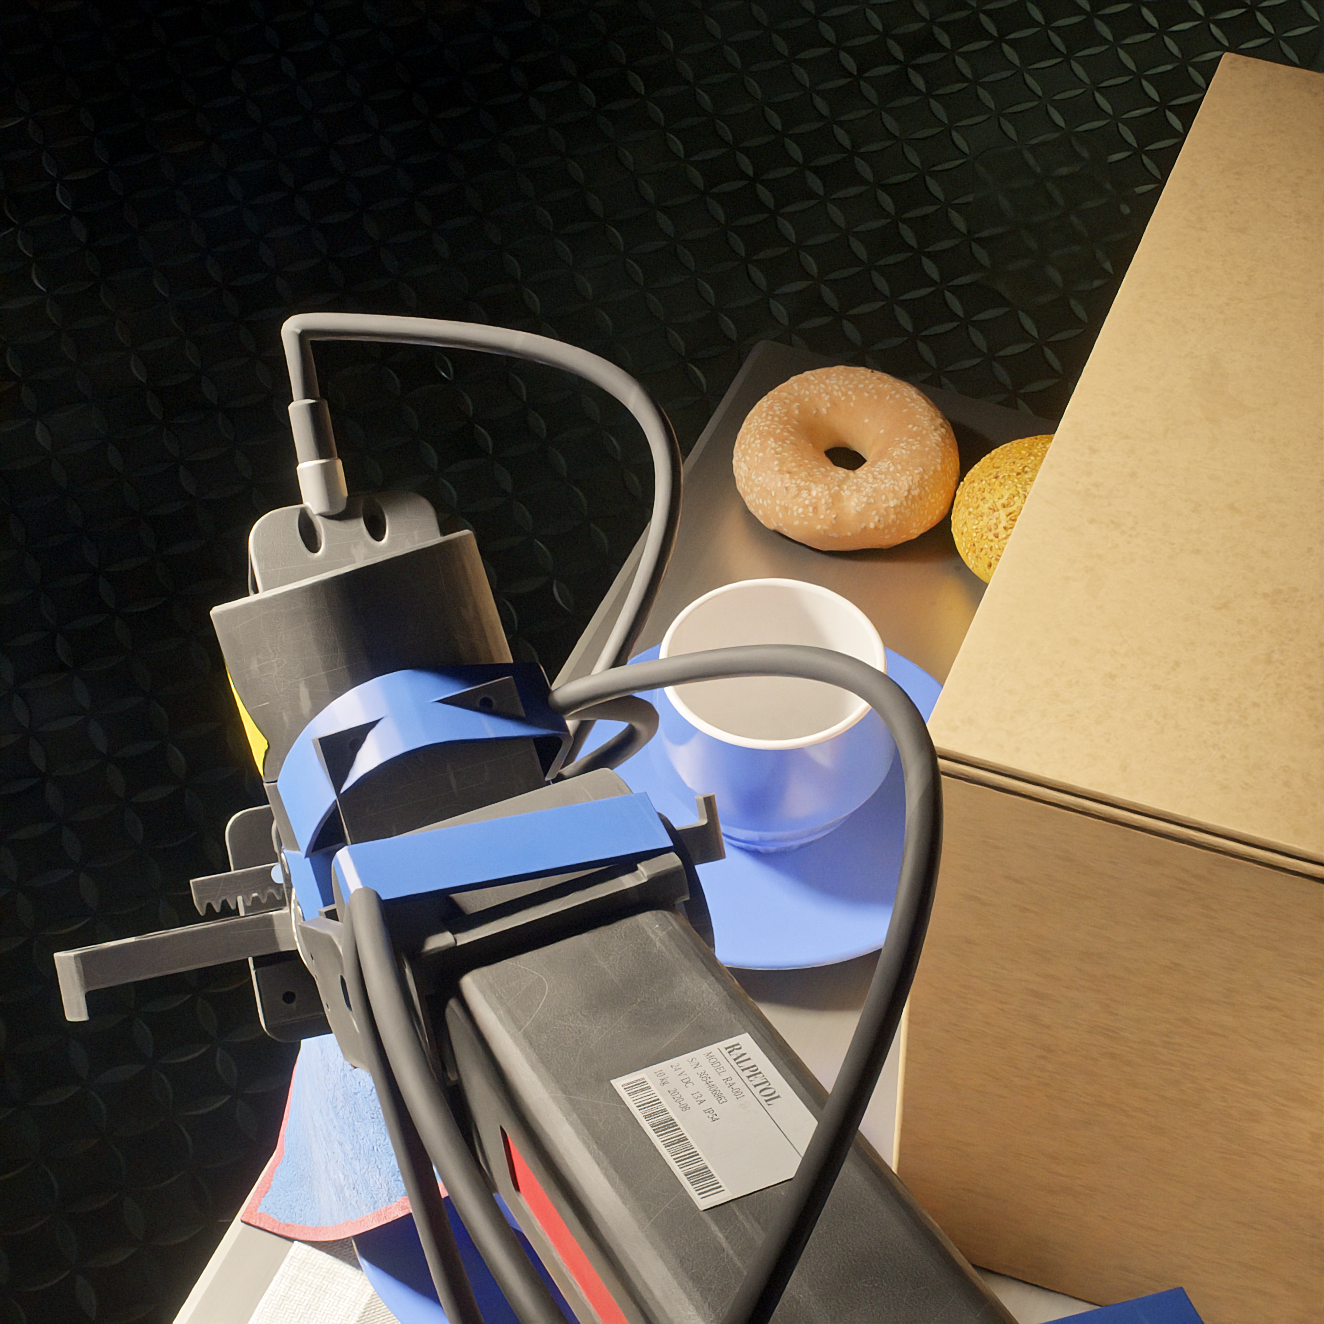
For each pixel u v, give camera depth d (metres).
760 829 1.165
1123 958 0.965
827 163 2.781
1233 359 1.028
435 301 2.677
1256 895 0.925
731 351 2.638
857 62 2.865
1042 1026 1.002
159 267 2.705
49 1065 2.209
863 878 1.191
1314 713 0.937
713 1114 0.621
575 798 0.722
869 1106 1.148
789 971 1.185
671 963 0.669
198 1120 2.181
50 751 2.381
